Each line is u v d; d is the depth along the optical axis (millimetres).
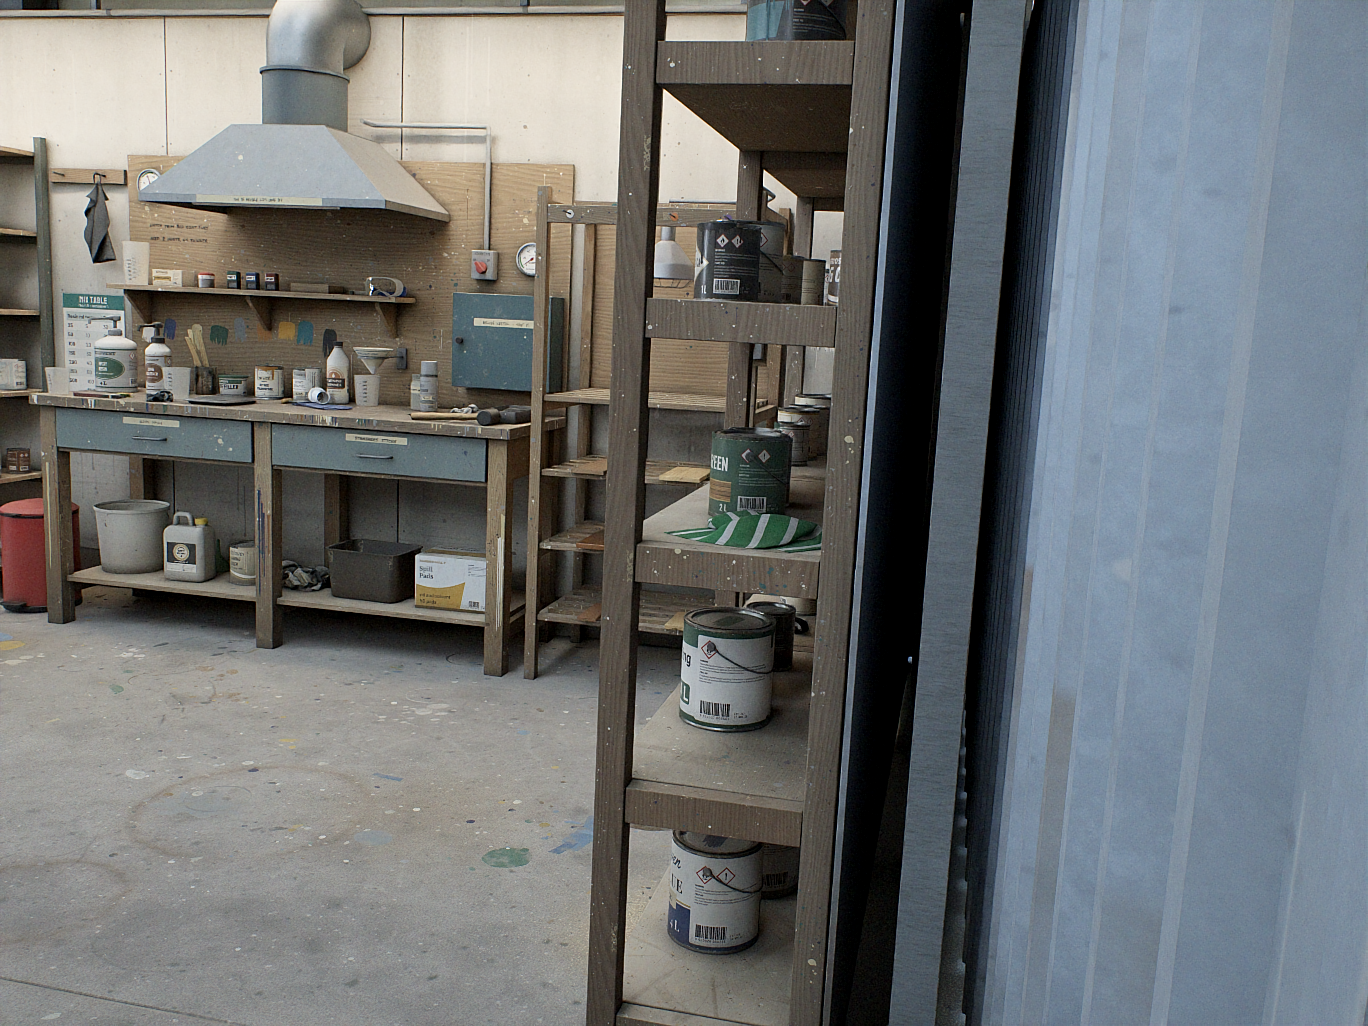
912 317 2506
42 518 4761
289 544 5039
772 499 2122
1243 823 441
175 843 2851
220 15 4763
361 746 3534
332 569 4506
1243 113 574
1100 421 975
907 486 3009
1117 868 650
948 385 1551
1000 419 3023
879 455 1820
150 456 4472
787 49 1696
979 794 2401
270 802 3109
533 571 4192
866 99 1677
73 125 4981
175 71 4841
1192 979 459
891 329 1850
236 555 4623
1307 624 420
